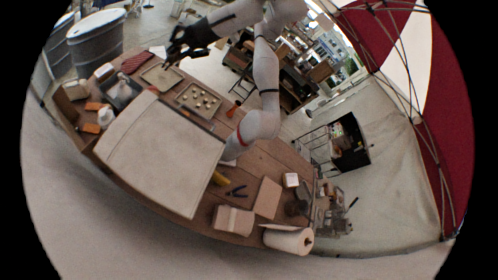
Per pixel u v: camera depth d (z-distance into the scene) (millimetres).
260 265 512
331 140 1416
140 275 114
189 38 222
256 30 358
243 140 425
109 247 112
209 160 360
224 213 467
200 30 197
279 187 746
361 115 1717
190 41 239
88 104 276
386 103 1258
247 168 691
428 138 457
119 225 235
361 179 1251
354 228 980
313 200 918
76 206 98
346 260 706
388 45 748
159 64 582
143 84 503
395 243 431
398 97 970
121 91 346
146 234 330
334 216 741
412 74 518
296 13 139
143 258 181
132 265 125
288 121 2403
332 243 1095
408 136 769
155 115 308
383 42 797
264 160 776
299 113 2823
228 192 578
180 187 290
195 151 346
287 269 496
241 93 1953
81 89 206
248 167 696
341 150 1570
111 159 203
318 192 955
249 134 392
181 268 246
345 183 1420
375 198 963
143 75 509
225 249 716
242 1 143
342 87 5459
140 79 497
